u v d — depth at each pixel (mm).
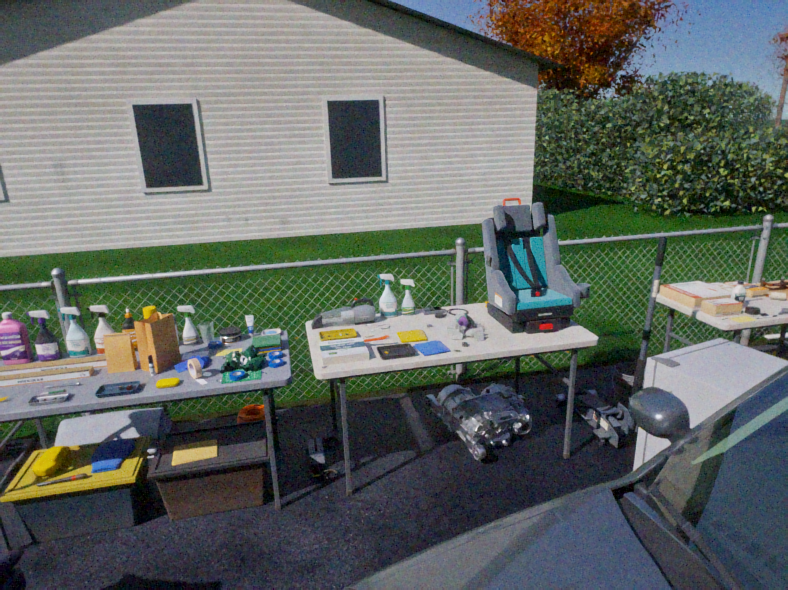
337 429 3460
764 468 1373
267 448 2734
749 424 1462
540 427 3412
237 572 2362
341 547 2485
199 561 2429
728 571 1066
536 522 1433
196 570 2380
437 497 2799
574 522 1386
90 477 2545
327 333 3017
